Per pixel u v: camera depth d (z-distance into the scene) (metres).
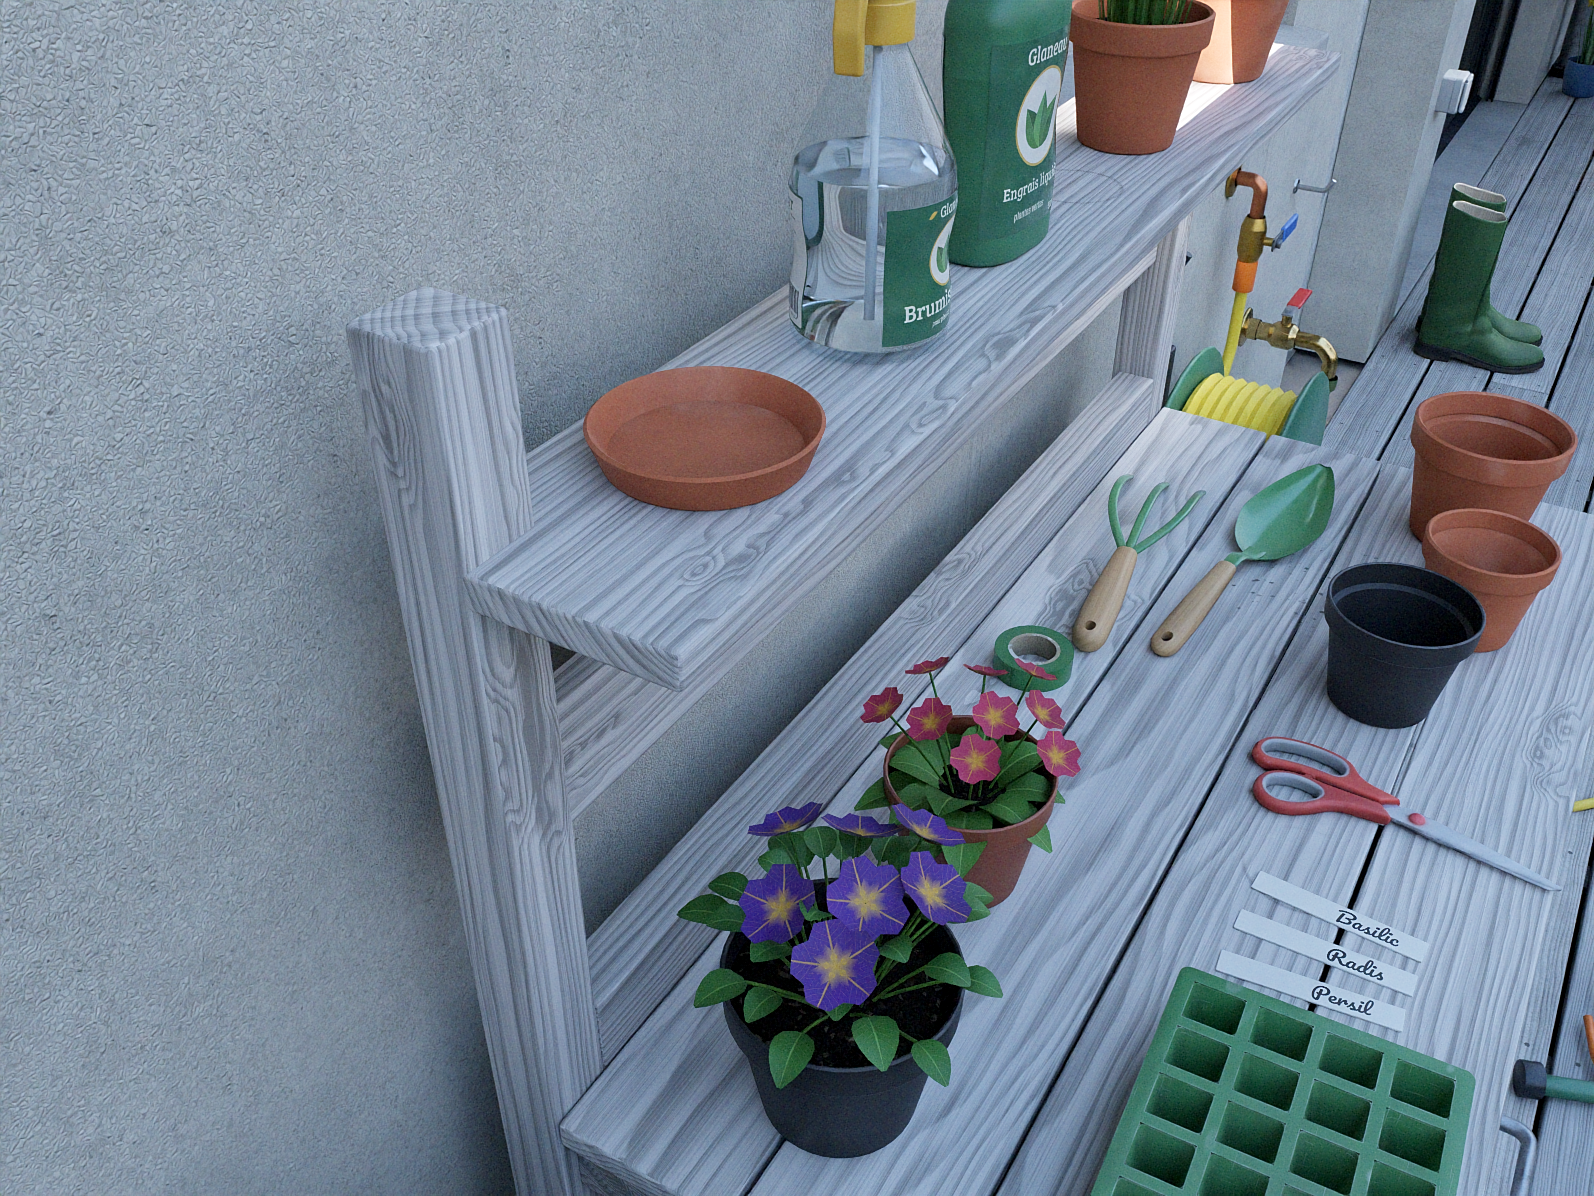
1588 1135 1.752
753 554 0.594
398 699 0.717
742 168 0.841
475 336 0.543
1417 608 1.094
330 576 0.649
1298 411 1.623
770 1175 0.770
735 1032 0.733
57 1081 0.600
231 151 0.536
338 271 0.599
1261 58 1.147
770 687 1.094
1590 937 2.009
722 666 0.841
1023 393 1.393
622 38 0.712
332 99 0.569
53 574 0.525
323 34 0.556
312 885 0.703
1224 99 1.120
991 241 0.832
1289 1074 0.768
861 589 1.191
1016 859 0.895
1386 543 1.279
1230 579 1.189
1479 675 1.124
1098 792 1.015
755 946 0.696
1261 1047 0.778
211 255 0.542
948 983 0.763
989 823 0.871
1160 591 1.229
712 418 0.678
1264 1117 0.744
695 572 0.583
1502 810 1.000
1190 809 1.001
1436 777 1.028
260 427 0.588
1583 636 1.166
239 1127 0.711
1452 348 3.477
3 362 0.484
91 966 0.597
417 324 0.541
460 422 0.550
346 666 0.676
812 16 0.857
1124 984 0.875
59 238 0.488
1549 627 1.176
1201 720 1.079
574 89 0.692
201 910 0.643
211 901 0.646
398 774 0.735
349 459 0.637
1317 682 1.117
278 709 0.646
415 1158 0.860
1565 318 3.706
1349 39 2.203
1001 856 0.882
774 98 0.848
